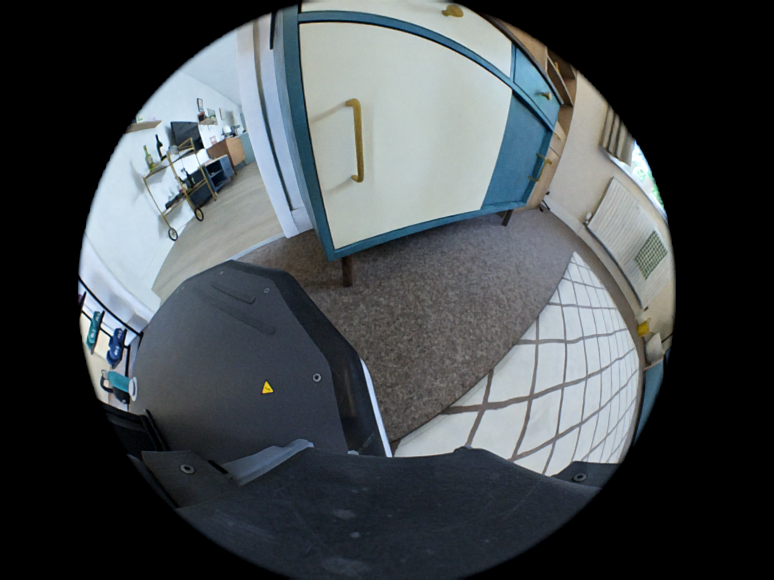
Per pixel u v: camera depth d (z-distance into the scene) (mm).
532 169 424
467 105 171
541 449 182
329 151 185
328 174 213
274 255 589
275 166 412
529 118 212
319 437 93
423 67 102
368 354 382
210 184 1178
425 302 461
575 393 238
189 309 153
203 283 180
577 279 509
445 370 354
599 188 419
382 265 542
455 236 638
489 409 283
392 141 208
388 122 178
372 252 578
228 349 128
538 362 328
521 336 385
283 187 496
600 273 560
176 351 115
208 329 138
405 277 512
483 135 238
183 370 104
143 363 86
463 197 380
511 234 680
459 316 433
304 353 131
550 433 200
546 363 321
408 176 274
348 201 265
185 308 153
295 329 144
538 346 355
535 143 306
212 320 145
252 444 80
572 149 471
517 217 807
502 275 519
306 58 59
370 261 553
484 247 605
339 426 99
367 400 120
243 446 77
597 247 665
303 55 53
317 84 98
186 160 860
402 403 316
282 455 51
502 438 235
